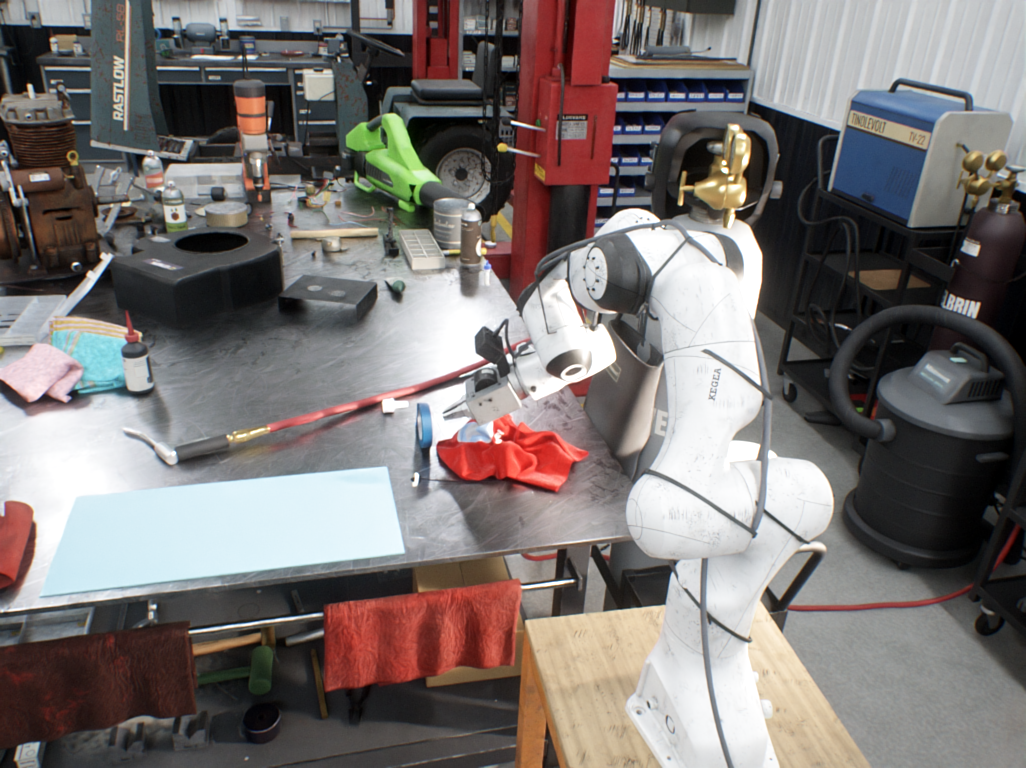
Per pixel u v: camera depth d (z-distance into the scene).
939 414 2.508
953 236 2.919
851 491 2.987
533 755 1.389
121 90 4.152
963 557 2.689
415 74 6.079
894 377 2.711
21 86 7.030
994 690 2.321
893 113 2.991
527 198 3.375
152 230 2.707
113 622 2.013
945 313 2.581
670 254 1.063
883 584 2.700
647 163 4.679
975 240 2.744
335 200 3.132
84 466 1.528
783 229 4.518
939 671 2.375
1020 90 2.984
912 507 2.652
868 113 3.120
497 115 3.296
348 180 4.618
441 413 1.756
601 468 1.592
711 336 0.977
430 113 4.332
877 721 2.208
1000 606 2.371
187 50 7.160
